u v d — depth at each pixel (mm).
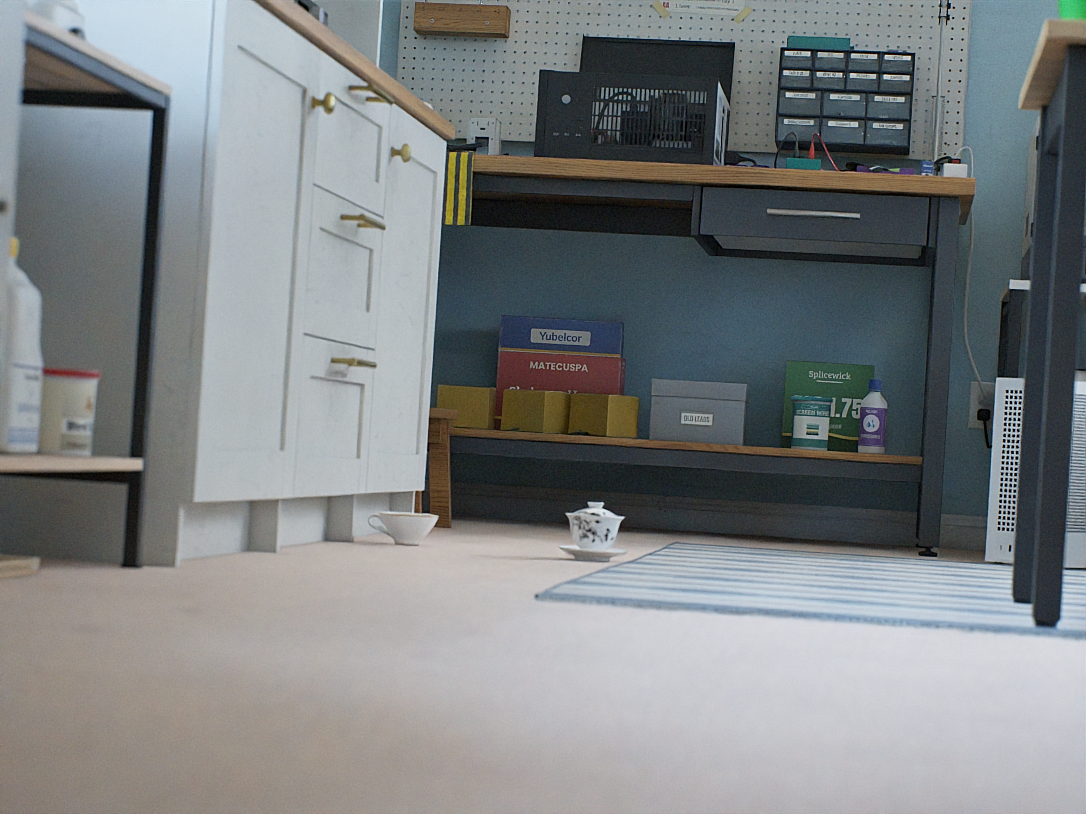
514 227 6092
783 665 2317
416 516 4294
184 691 1770
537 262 6176
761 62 6111
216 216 3270
